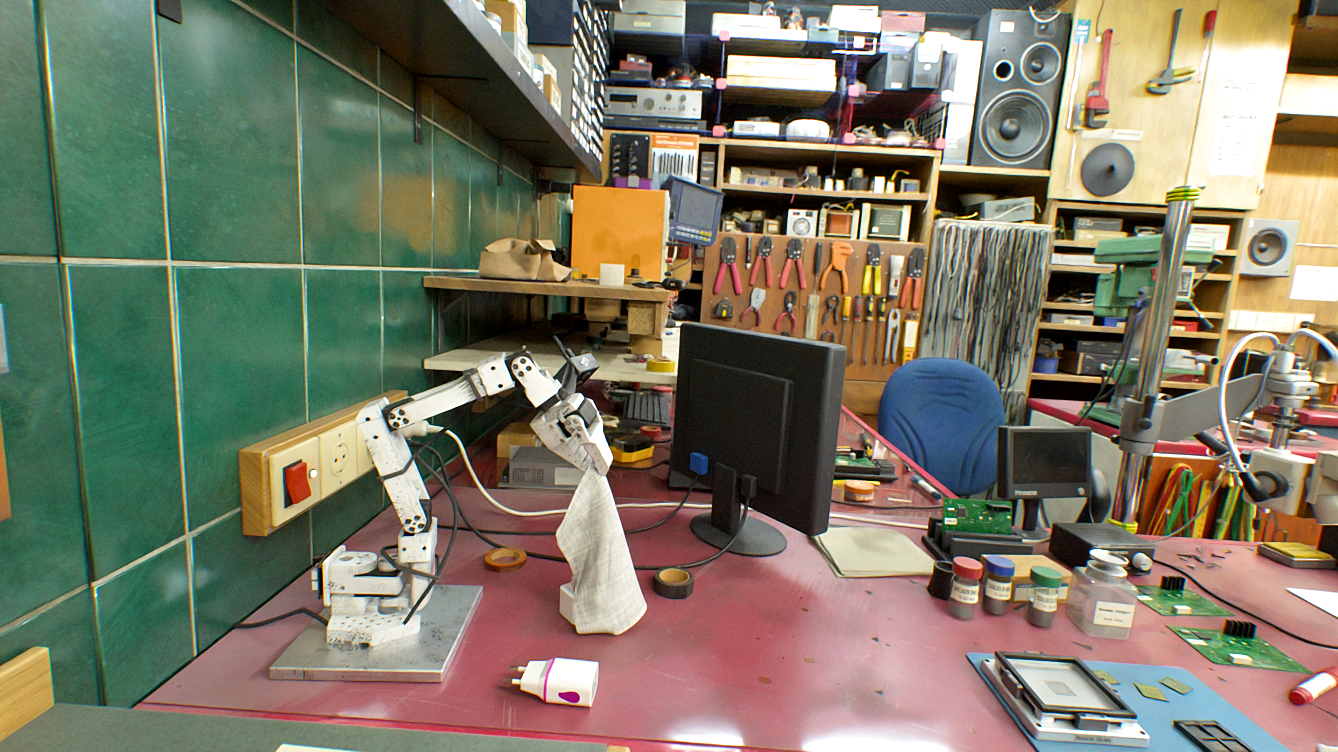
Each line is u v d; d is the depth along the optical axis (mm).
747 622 746
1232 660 719
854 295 2493
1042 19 2349
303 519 794
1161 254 1001
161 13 533
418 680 603
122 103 505
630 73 2440
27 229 442
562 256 1848
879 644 717
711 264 2490
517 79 1056
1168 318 1000
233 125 629
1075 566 941
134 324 529
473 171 1342
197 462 609
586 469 705
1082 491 1050
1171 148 2373
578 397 676
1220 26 2302
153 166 538
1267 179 2719
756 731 567
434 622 683
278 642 654
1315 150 2695
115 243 507
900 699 623
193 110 578
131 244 521
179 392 584
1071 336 2857
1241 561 1015
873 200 2521
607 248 1674
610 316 2587
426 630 668
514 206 1680
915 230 2570
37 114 444
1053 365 2572
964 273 2415
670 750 538
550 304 2228
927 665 682
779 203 2789
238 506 672
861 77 2716
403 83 992
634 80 2406
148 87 528
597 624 693
